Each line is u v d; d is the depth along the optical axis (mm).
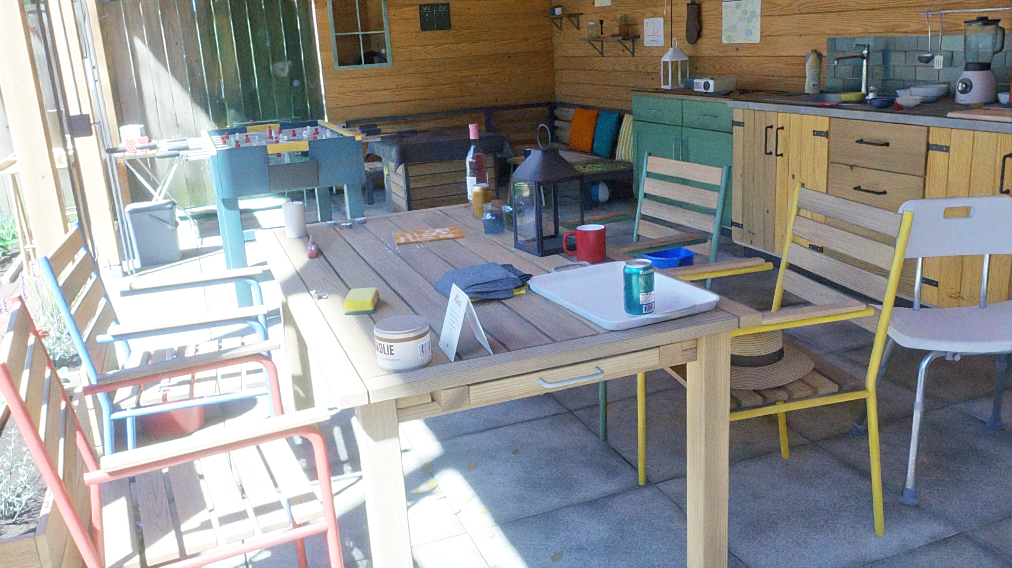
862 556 2215
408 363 1608
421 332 1611
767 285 4528
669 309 1865
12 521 1863
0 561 1752
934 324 2525
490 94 8445
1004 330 2449
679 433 2952
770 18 5433
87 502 2329
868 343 3644
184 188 7699
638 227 3346
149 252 5799
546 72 8596
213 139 5074
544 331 1787
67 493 1498
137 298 5043
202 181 7739
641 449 2599
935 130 3569
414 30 8035
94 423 2739
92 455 1950
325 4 7701
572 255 2308
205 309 4739
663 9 6577
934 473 2589
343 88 7933
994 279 3411
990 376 3241
